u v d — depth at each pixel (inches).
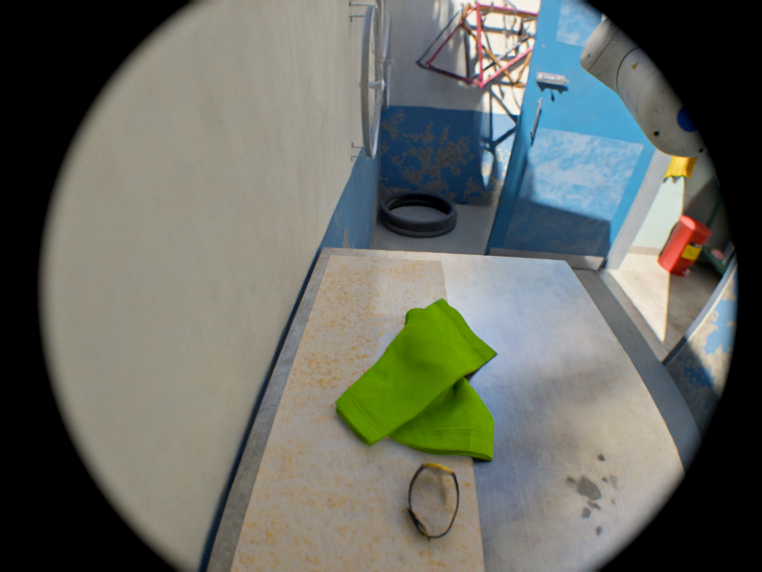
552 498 11.77
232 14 10.04
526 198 73.37
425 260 25.12
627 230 77.56
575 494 11.84
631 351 61.62
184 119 8.67
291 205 19.40
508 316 20.41
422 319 17.99
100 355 6.30
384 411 14.35
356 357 17.25
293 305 20.95
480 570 9.74
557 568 9.63
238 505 11.28
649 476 12.08
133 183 7.03
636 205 72.34
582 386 16.16
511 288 22.78
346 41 32.30
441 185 112.16
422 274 23.60
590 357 17.77
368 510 11.38
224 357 12.24
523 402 15.42
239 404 13.63
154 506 7.74
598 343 18.65
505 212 76.30
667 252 86.24
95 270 6.11
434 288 22.30
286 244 18.94
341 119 33.48
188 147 9.07
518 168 69.04
